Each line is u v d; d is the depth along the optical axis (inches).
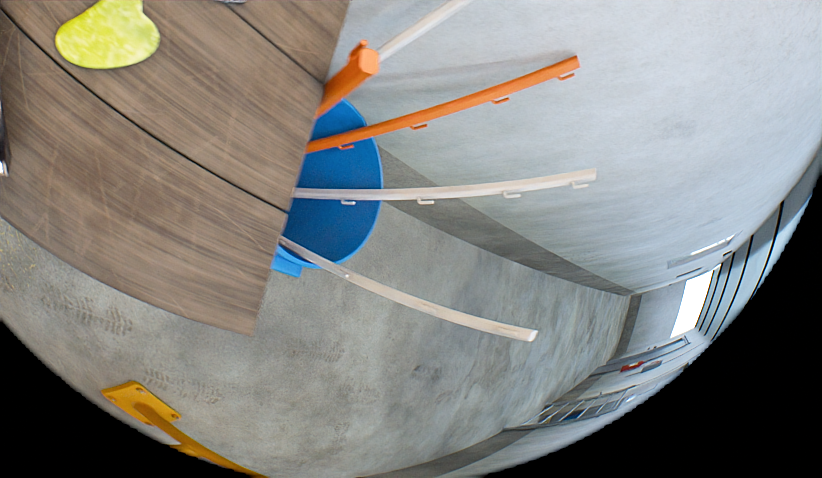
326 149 42.45
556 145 44.29
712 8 25.18
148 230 11.32
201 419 28.33
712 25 26.34
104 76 11.93
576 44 31.59
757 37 25.47
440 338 70.24
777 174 47.42
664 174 47.25
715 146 39.92
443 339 70.81
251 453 27.45
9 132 8.60
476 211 66.58
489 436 69.77
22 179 8.42
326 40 20.23
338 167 41.77
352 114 39.21
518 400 87.88
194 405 29.71
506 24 31.66
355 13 34.35
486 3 30.53
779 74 27.57
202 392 32.35
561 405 98.54
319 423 41.22
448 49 35.25
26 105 9.40
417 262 72.26
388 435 48.28
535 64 34.41
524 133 43.32
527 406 92.03
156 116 13.02
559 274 119.35
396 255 68.73
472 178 55.12
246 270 13.49
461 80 38.13
